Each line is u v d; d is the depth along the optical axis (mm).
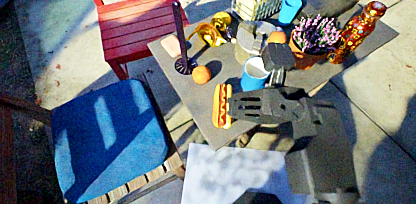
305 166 208
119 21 1041
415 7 1722
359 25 593
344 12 851
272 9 841
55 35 1597
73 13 1714
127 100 769
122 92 787
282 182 610
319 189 200
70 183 636
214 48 771
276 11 847
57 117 741
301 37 655
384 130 1219
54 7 1751
